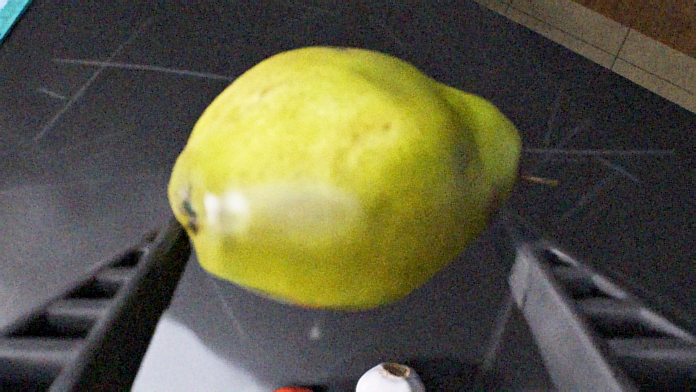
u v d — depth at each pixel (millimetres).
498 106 477
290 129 102
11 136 466
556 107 477
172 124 470
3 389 89
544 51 495
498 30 502
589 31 1346
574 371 92
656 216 447
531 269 113
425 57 492
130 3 509
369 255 102
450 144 108
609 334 98
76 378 79
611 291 102
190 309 421
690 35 1345
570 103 479
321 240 99
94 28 500
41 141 465
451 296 425
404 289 111
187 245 132
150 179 454
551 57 493
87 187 452
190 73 486
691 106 1282
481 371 408
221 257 104
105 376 88
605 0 1375
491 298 425
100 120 471
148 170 457
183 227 129
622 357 85
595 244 439
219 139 108
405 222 101
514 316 421
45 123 470
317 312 421
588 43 1335
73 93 479
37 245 436
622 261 435
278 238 100
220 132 110
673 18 1360
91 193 450
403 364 390
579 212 447
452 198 107
